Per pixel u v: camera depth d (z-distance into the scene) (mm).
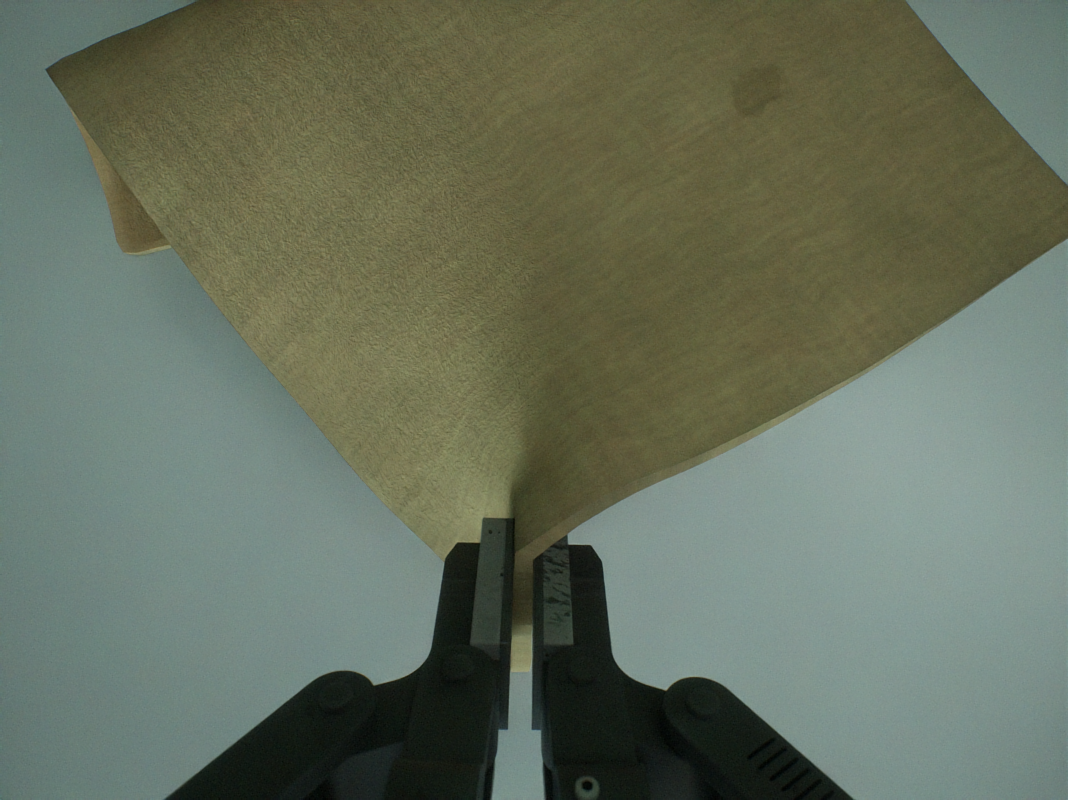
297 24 217
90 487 273
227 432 273
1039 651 267
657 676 268
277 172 212
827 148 206
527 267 192
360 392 203
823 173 203
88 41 280
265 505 272
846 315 183
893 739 266
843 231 195
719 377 168
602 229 193
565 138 203
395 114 210
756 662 268
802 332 178
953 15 276
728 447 160
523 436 171
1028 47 275
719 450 159
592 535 270
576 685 125
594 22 212
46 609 272
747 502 270
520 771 267
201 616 271
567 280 188
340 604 270
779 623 268
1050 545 268
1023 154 215
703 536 270
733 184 198
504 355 185
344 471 272
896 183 204
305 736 116
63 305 276
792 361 173
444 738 116
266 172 212
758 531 270
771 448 271
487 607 141
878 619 268
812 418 271
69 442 274
